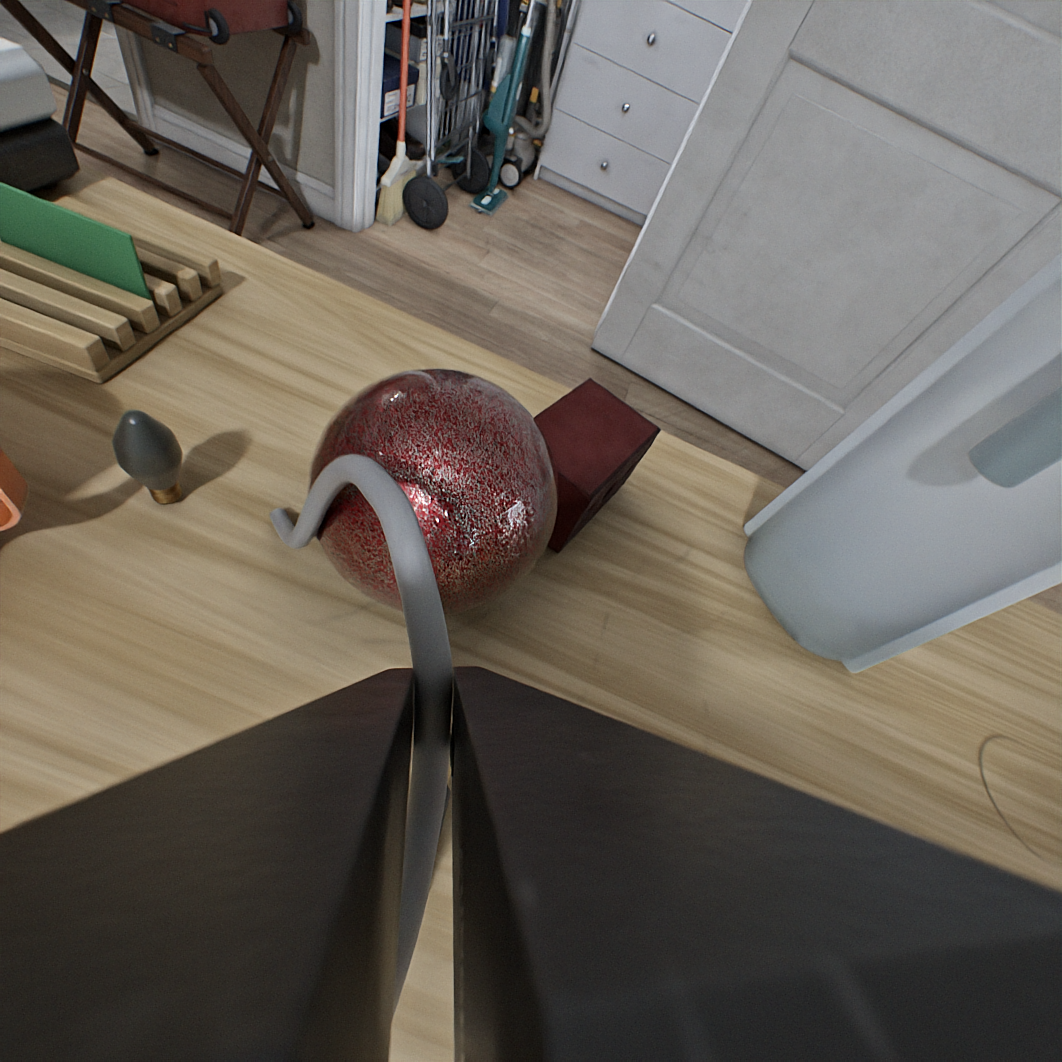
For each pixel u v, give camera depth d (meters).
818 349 1.428
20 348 0.242
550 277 1.949
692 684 0.249
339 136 1.519
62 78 1.760
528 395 0.341
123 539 0.210
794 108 1.135
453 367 0.335
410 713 0.087
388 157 1.923
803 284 1.343
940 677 0.301
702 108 1.203
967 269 1.184
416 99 1.783
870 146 1.121
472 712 0.060
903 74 1.031
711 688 0.251
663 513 0.313
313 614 0.215
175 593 0.204
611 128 2.223
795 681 0.268
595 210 2.466
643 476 0.328
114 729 0.173
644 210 2.411
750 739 0.241
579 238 2.229
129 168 1.381
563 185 2.498
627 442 0.262
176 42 1.046
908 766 0.258
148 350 0.270
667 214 1.375
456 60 1.888
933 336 1.290
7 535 0.198
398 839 0.064
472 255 1.875
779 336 1.450
